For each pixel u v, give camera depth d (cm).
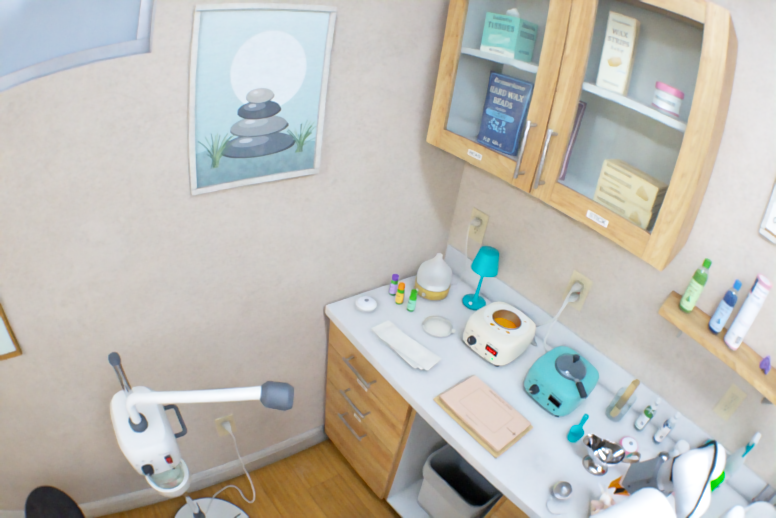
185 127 86.6
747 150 72.2
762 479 66.4
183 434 79.7
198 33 75.3
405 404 121.8
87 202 77.3
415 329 139.5
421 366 122.6
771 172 66.9
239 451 156.7
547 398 110.9
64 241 76.4
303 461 178.2
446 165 150.7
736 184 77.6
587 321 127.5
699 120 61.9
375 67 111.5
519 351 128.6
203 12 73.9
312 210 123.4
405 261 163.0
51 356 83.3
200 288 110.6
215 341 122.7
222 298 117.2
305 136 108.8
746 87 66.7
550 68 87.6
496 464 95.8
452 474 164.2
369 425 144.8
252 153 101.3
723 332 83.7
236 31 81.7
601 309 122.4
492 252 143.7
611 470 93.0
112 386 102.4
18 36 49.2
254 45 86.4
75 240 78.6
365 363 135.4
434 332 139.0
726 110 70.4
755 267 76.1
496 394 114.6
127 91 72.4
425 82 125.4
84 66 61.9
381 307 147.1
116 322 95.9
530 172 100.5
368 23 102.4
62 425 92.2
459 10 103.3
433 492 140.6
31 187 64.4
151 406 78.4
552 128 92.1
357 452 160.7
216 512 139.7
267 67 91.7
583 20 76.3
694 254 92.8
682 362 99.5
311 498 161.0
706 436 89.8
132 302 97.2
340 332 144.4
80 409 96.1
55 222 72.8
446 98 116.5
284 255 124.9
